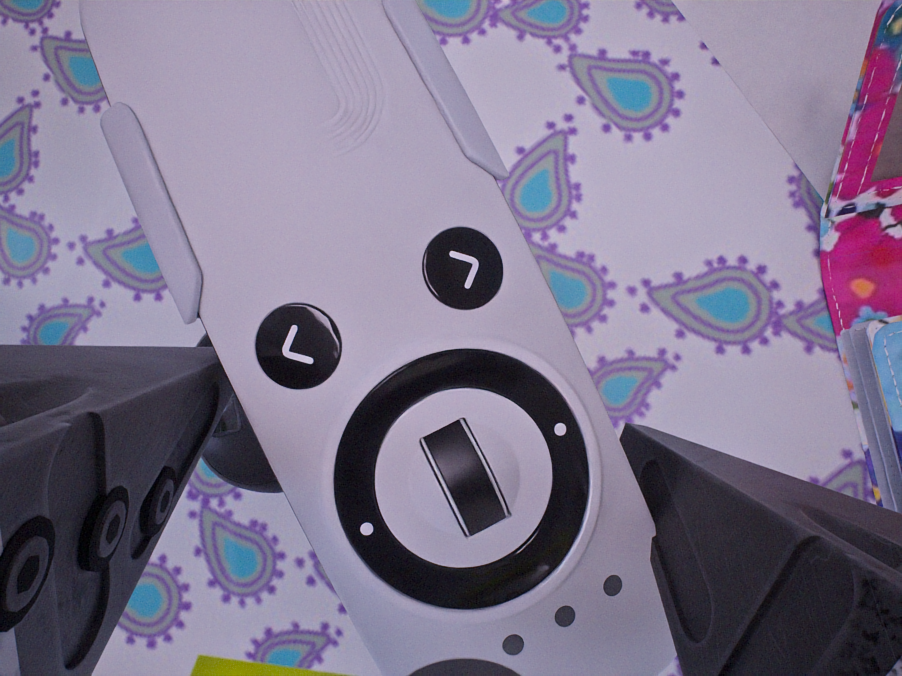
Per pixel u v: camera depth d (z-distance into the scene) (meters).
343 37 0.086
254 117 0.083
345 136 0.084
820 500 0.077
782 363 0.205
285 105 0.083
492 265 0.087
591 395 0.091
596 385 0.211
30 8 0.250
